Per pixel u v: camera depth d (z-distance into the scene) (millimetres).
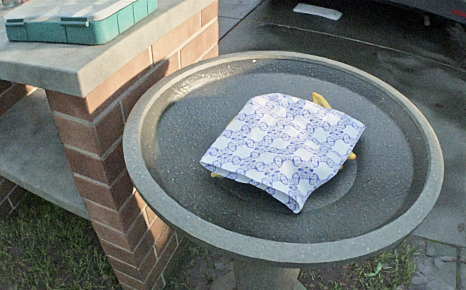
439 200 1346
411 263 1099
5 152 959
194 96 643
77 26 504
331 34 2633
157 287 1000
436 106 1910
